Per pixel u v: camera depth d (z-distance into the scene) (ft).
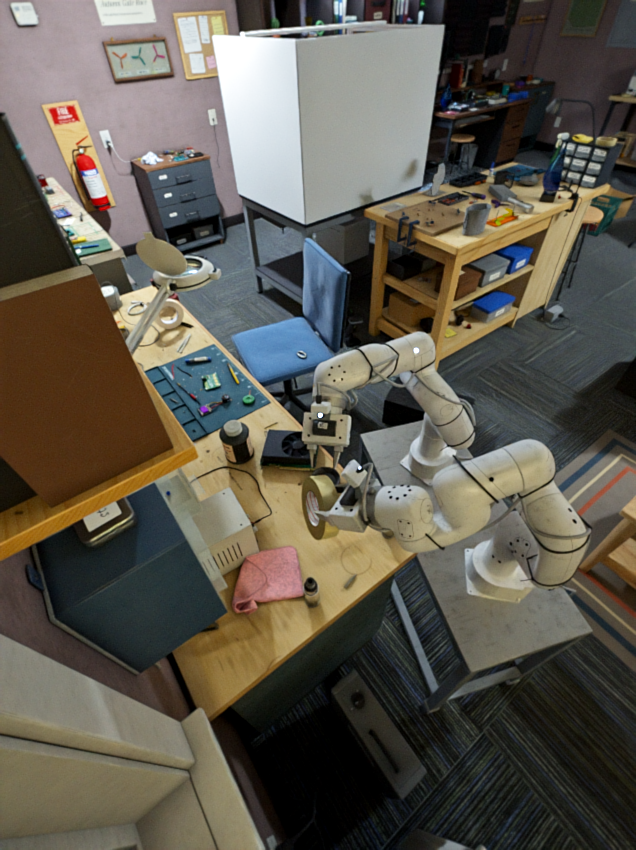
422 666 4.324
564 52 17.726
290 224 8.476
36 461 0.963
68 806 1.227
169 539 1.563
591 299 10.474
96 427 1.005
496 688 4.729
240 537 3.007
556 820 3.970
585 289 10.826
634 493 6.459
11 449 0.910
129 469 1.146
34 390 0.864
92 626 1.524
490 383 8.379
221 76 7.865
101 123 10.907
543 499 2.268
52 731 0.970
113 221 12.402
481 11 15.524
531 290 9.194
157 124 11.649
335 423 2.848
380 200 8.875
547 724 4.483
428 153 18.131
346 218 8.612
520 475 2.147
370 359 2.758
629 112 16.703
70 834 1.358
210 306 10.864
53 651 1.287
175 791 1.876
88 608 1.448
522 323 9.832
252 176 8.651
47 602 1.412
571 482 6.641
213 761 1.945
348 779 4.223
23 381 0.840
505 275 8.347
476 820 3.984
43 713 0.945
